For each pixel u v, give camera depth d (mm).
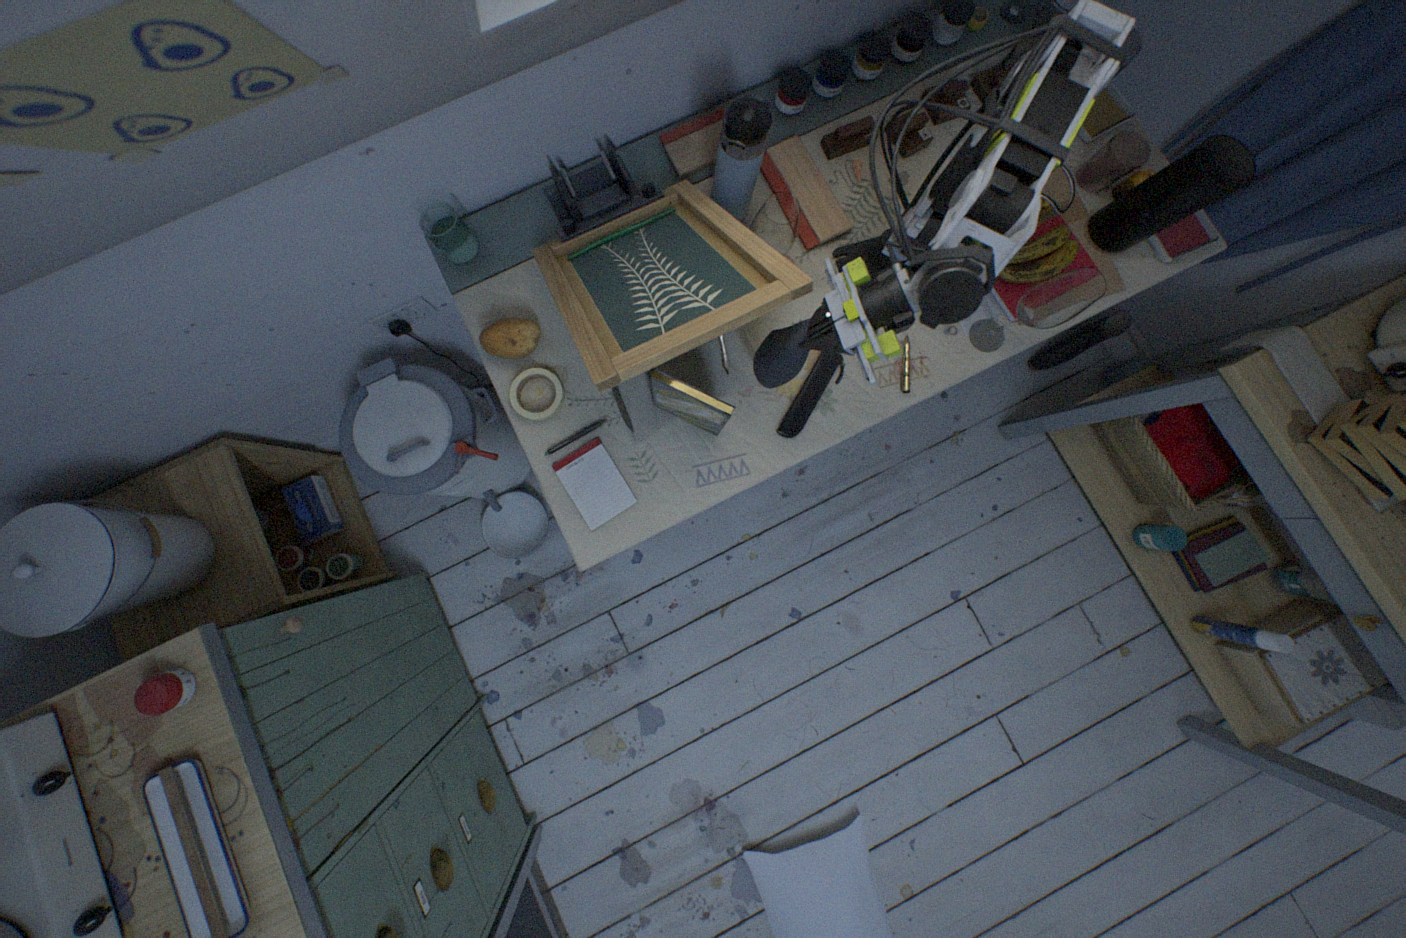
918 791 1638
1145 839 1616
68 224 537
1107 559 1742
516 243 978
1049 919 1583
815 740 1661
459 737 1432
